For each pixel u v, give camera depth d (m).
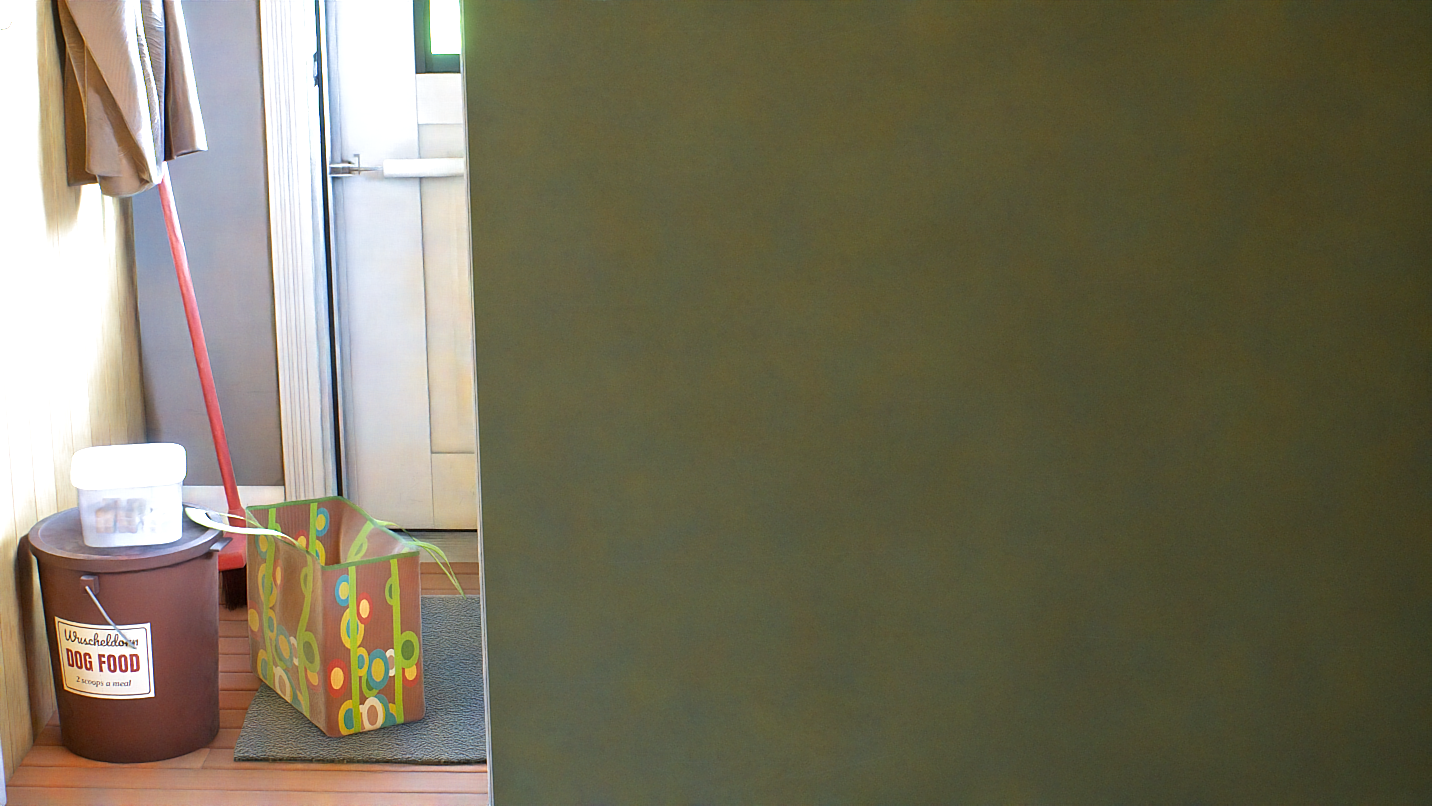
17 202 5.044
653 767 1.556
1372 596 1.513
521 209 1.486
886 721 1.543
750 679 1.541
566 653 1.543
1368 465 1.496
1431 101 1.449
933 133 1.466
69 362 5.370
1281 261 1.472
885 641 1.532
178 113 5.384
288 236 5.802
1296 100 1.452
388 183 5.909
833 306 1.490
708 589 1.530
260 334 5.874
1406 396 1.486
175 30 5.361
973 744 1.544
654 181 1.479
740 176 1.476
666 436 1.511
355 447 6.047
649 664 1.542
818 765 1.551
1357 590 1.512
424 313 5.971
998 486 1.509
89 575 4.947
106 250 5.625
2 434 4.958
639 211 1.483
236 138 5.778
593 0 1.458
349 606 5.080
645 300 1.494
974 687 1.536
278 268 5.822
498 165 1.481
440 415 6.031
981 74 1.457
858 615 1.529
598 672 1.544
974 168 1.469
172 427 5.931
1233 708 1.531
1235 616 1.519
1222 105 1.455
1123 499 1.507
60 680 5.058
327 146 5.829
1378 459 1.495
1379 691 1.525
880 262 1.483
